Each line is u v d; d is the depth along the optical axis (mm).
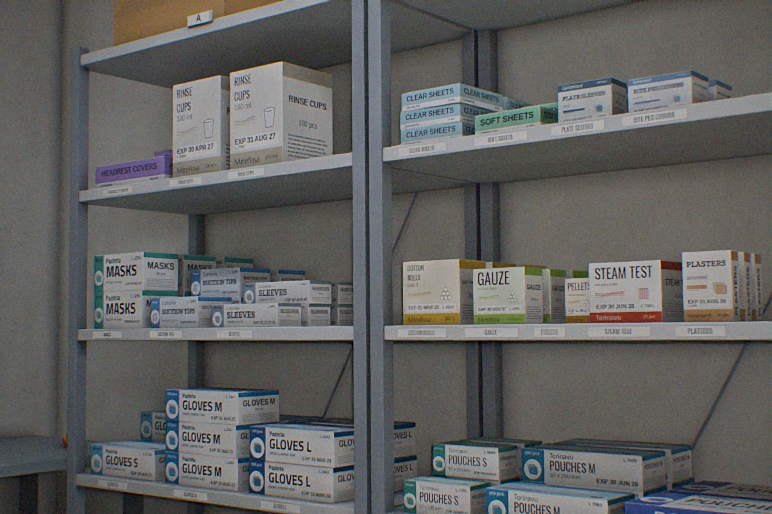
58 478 3359
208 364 2957
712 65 2102
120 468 2562
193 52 2569
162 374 3075
